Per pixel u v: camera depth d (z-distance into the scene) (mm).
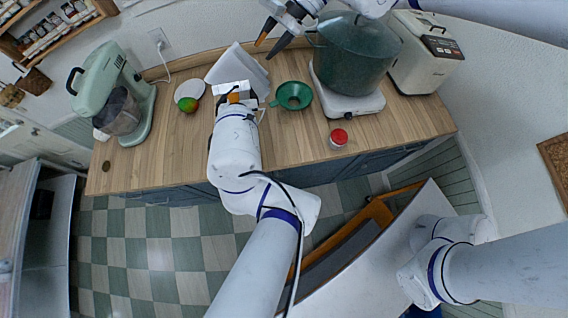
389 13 657
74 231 1230
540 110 264
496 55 369
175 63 737
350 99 599
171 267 1182
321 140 616
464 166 627
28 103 528
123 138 607
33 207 937
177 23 573
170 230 1308
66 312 713
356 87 533
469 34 448
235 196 353
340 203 1384
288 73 744
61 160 1192
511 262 124
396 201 1269
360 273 540
